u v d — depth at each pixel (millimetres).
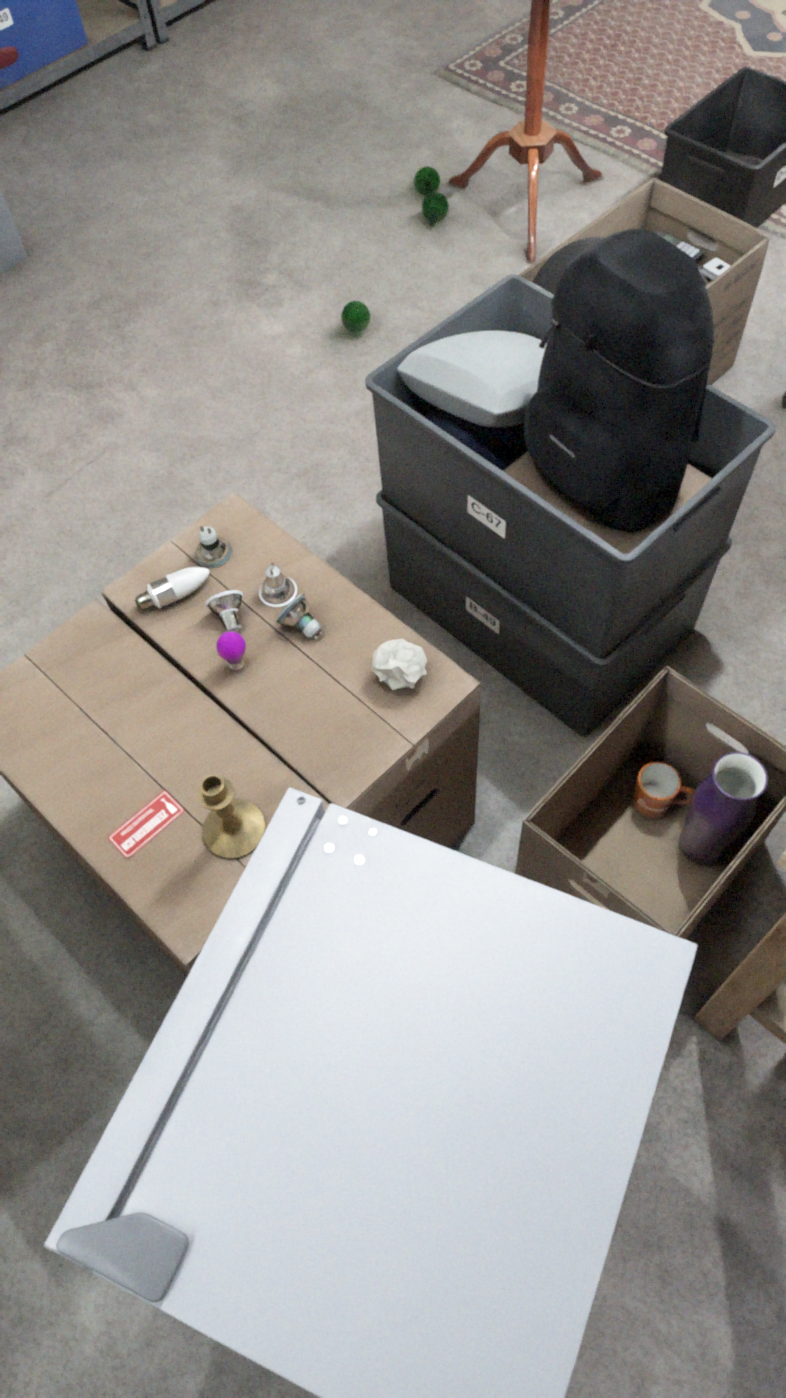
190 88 3380
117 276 2894
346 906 1015
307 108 3283
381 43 3463
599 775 1882
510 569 1828
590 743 2053
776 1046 1737
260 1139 909
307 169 3112
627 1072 921
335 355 2679
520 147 2761
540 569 1750
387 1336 827
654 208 2443
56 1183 1686
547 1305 832
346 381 2626
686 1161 1654
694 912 1541
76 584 2331
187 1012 970
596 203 2952
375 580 2292
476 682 1523
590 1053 931
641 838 1938
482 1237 860
